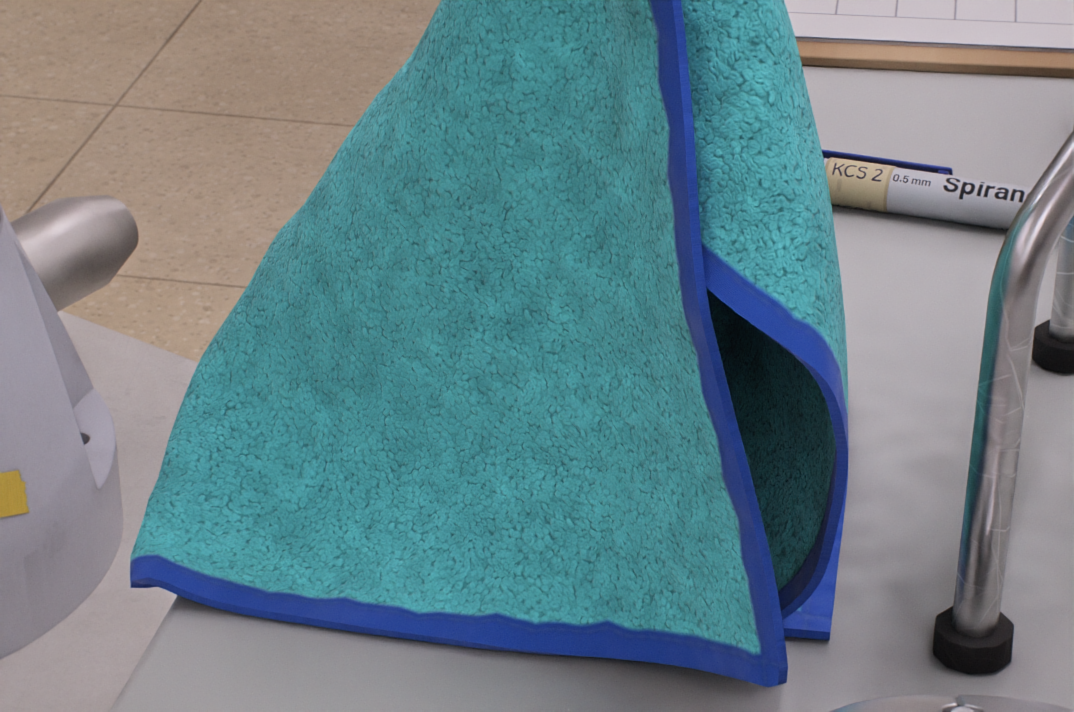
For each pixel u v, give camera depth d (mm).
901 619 515
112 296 2246
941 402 580
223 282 2265
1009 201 639
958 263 631
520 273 490
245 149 2472
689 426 470
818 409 490
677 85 447
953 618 502
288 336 531
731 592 475
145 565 521
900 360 595
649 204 461
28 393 626
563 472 501
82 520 638
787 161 449
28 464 624
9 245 632
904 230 645
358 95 2567
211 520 531
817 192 454
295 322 529
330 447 530
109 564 657
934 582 525
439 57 488
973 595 496
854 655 506
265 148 2474
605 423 490
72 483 636
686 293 456
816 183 454
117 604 645
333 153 2465
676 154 451
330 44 2664
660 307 466
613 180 470
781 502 513
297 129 2506
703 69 451
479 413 508
